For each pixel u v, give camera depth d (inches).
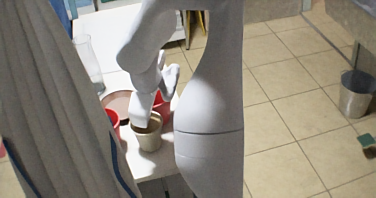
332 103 103.18
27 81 27.78
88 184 36.58
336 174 84.00
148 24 22.76
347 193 79.33
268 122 99.97
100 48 60.80
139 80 33.54
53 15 25.69
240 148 19.20
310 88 109.13
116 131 41.38
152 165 41.17
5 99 28.19
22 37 26.26
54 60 27.85
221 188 18.74
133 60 28.57
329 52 122.60
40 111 29.75
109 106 49.28
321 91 107.63
